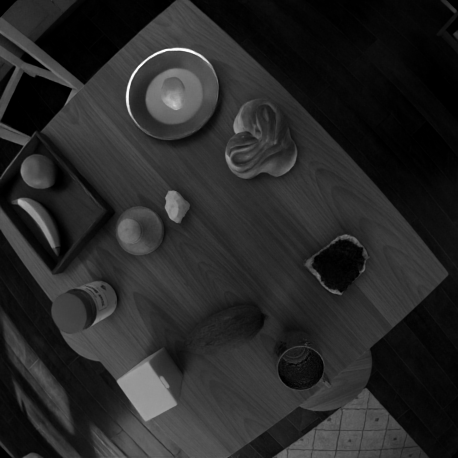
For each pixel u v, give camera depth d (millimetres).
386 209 524
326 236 534
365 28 1246
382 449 1251
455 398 1222
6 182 577
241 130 512
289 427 1297
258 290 546
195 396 559
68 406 1398
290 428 1297
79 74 1373
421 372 1240
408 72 1232
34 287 1405
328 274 509
